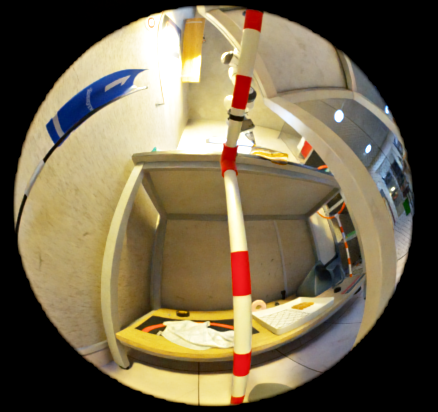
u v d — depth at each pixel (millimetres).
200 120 1756
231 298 582
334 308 166
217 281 634
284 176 459
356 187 66
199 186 573
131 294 365
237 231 142
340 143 87
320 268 438
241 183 560
